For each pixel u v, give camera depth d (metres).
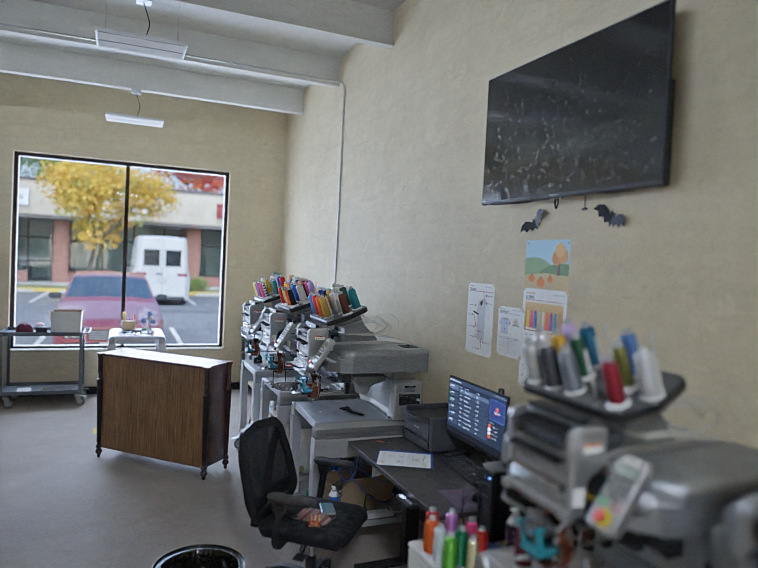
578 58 2.643
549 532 1.731
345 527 2.912
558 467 1.616
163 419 4.794
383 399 3.878
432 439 3.244
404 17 4.641
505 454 1.993
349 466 3.233
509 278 3.281
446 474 2.947
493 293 3.416
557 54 2.775
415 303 4.319
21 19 4.901
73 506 4.040
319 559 3.200
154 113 7.284
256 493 2.930
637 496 1.439
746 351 2.012
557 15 2.969
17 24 4.892
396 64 4.754
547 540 1.794
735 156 2.070
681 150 2.278
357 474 3.994
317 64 5.951
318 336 3.537
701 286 2.182
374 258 5.047
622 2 2.572
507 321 3.284
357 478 4.016
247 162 7.777
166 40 4.007
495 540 2.400
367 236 5.206
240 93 6.950
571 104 2.679
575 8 2.848
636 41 2.338
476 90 3.648
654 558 1.964
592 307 2.693
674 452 1.751
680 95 2.287
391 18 4.827
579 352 1.804
